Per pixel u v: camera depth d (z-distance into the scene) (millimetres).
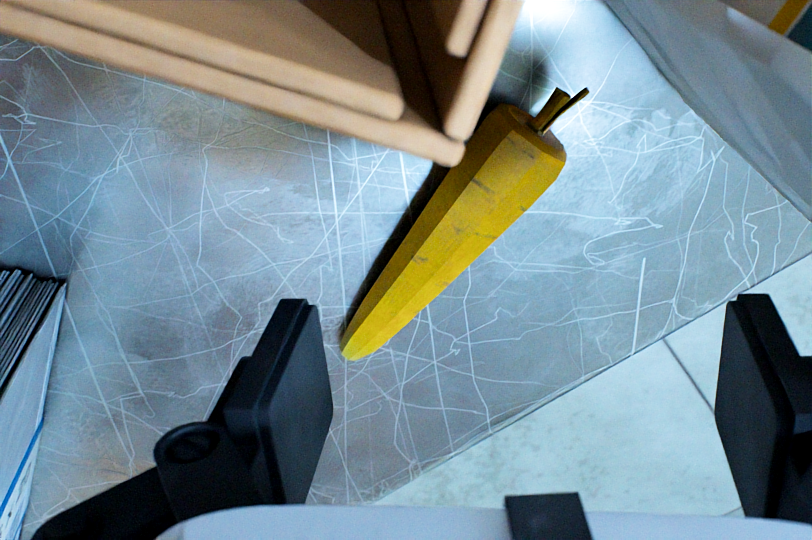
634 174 308
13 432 286
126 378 340
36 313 292
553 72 285
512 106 281
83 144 287
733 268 333
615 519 103
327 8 126
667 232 322
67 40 91
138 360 336
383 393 354
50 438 353
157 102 281
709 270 333
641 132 299
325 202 305
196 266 315
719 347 1247
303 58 97
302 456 159
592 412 1296
